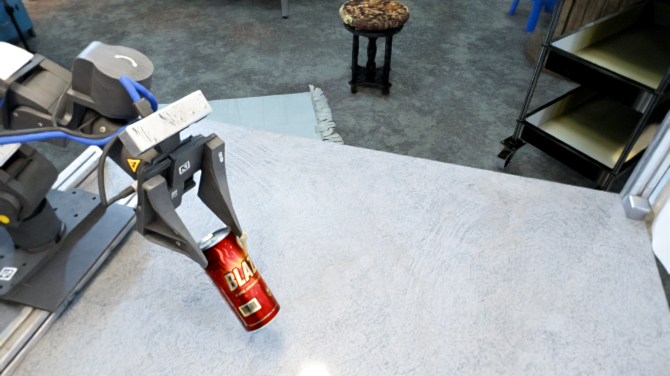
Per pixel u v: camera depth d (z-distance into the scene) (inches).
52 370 22.76
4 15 118.51
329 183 32.83
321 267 27.42
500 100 105.95
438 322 24.78
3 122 19.32
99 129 19.74
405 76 113.76
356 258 27.92
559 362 23.17
